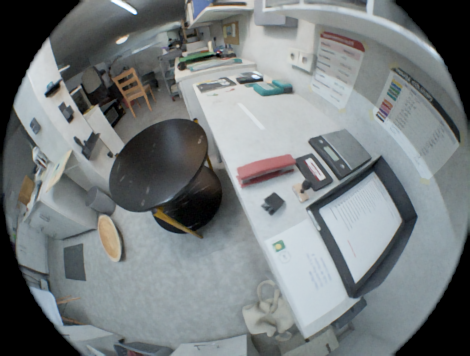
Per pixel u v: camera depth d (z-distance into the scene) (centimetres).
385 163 28.5
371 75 22.3
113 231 98.8
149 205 47.5
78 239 89.3
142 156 62.4
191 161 58.1
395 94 17.6
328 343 31.9
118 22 67.9
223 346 40.2
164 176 54.6
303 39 37.4
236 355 30.0
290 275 21.8
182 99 231.9
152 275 82.5
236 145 41.3
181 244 98.2
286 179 34.2
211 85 67.8
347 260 21.4
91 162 82.8
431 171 12.1
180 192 51.4
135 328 49.3
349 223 26.0
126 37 178.0
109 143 117.0
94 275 70.6
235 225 105.9
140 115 219.4
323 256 23.0
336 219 27.0
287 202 30.8
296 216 28.9
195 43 168.1
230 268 88.1
